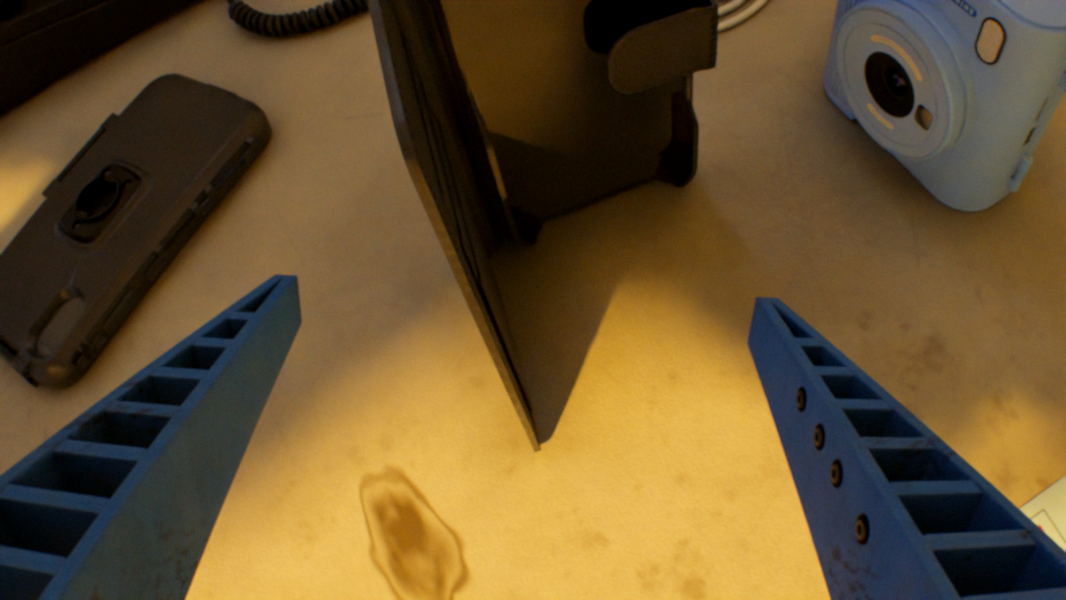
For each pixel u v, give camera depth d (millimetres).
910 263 281
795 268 287
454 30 219
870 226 291
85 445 84
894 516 80
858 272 282
